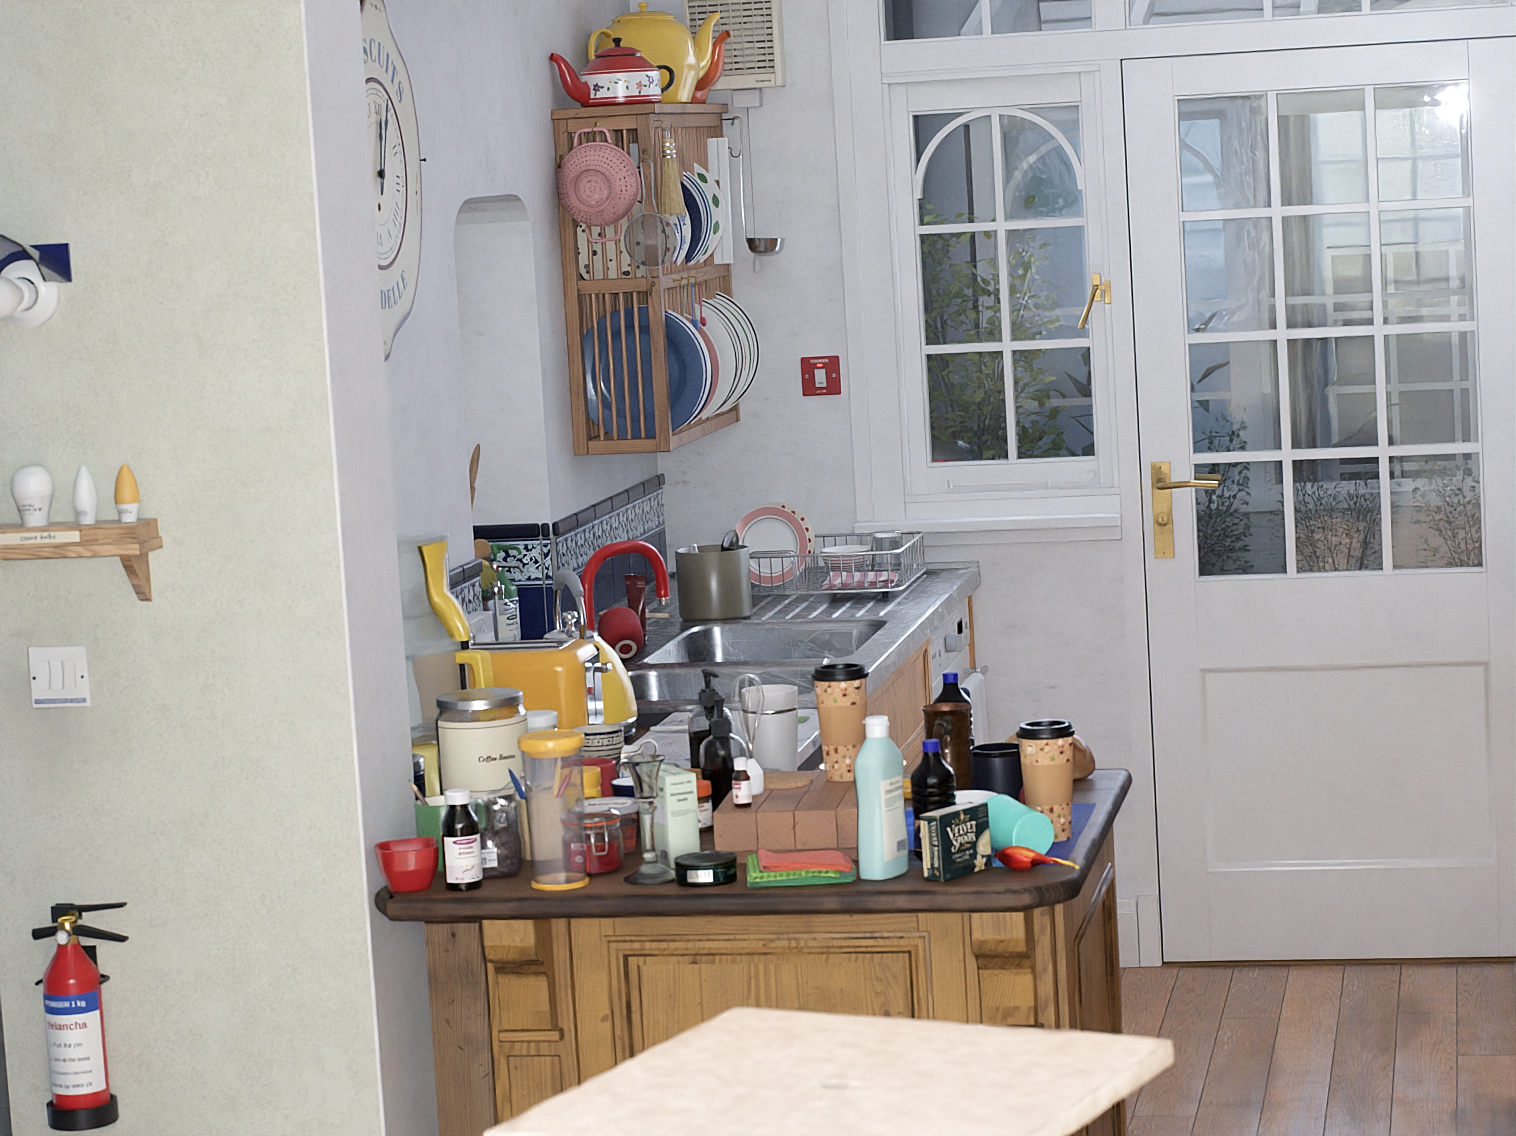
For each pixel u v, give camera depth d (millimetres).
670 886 4769
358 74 4942
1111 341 7670
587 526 7210
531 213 6894
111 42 4772
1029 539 7744
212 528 4830
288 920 4879
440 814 4943
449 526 6266
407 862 4810
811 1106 2697
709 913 4720
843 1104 2699
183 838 4893
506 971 4840
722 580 7146
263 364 4787
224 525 4826
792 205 7767
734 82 7694
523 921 4778
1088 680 7774
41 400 4854
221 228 4775
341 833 4848
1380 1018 7245
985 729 7531
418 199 6013
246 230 4768
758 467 7853
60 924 4878
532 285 6907
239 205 4766
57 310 4834
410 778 5069
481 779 5126
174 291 4798
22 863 4944
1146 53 7580
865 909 4677
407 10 6120
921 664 7089
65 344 4838
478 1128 5737
